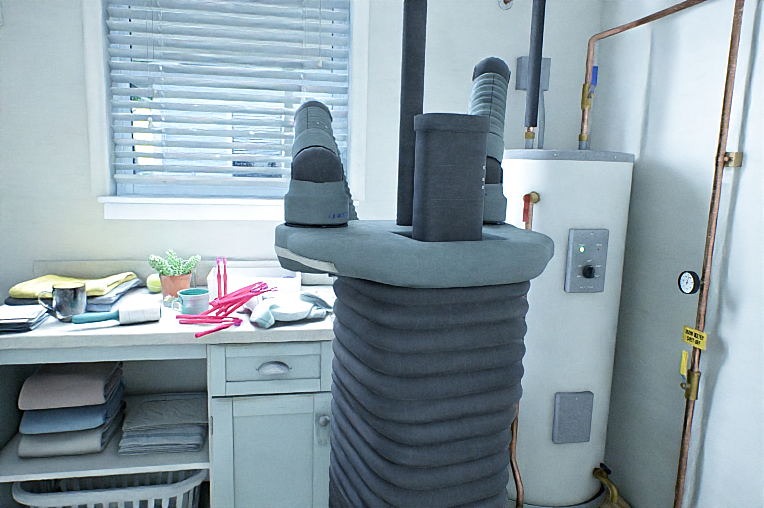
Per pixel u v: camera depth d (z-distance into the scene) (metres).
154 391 2.097
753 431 1.496
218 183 2.072
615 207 1.763
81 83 1.900
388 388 0.984
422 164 1.008
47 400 1.592
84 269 1.970
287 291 1.904
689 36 1.725
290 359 1.600
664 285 1.838
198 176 2.035
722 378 1.600
